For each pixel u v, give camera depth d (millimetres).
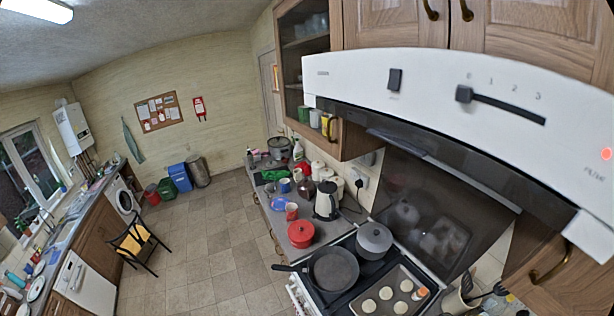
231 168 3274
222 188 2781
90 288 614
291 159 1706
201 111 2526
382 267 732
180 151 2638
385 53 195
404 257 756
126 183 1969
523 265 129
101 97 1519
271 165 1606
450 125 151
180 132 2514
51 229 551
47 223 521
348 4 348
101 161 1837
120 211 1620
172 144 2514
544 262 91
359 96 269
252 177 1469
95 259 862
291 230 875
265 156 1790
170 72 2035
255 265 1596
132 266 1260
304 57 378
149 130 2193
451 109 145
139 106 1957
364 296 589
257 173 1514
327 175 1197
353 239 906
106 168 1660
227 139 3007
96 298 619
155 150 2382
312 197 1212
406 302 524
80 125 1209
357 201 1134
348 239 910
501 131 100
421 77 164
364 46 369
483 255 401
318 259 774
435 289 539
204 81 2380
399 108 208
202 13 1265
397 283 611
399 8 247
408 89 186
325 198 946
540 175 68
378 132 240
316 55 334
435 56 139
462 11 141
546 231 108
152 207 2319
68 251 559
